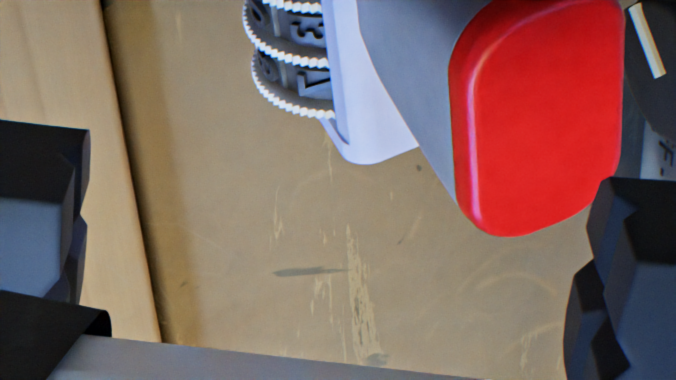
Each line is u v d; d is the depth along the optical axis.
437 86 0.173
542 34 0.163
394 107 0.208
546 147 0.174
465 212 0.180
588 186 0.180
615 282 0.119
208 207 0.278
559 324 0.328
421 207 0.294
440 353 0.322
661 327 0.116
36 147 0.126
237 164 0.274
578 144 0.175
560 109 0.171
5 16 0.225
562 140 0.174
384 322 0.311
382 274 0.303
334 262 0.296
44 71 0.233
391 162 0.285
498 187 0.175
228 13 0.253
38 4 0.225
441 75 0.170
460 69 0.165
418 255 0.302
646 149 0.285
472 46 0.163
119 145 0.246
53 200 0.119
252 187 0.278
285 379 0.083
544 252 0.313
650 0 0.230
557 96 0.169
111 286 0.264
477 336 0.323
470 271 0.310
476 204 0.177
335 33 0.201
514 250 0.310
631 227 0.118
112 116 0.242
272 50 0.215
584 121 0.173
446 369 0.326
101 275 0.262
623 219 0.123
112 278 0.263
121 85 0.257
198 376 0.082
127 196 0.253
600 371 0.121
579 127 0.173
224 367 0.084
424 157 0.287
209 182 0.275
